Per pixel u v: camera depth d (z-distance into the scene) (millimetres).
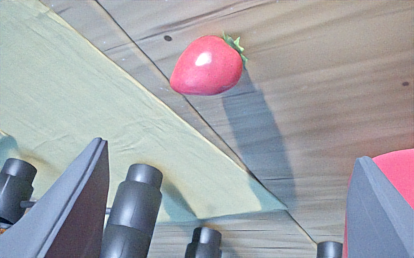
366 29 162
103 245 251
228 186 289
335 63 180
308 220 308
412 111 192
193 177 290
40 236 69
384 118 201
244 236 359
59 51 212
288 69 189
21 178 298
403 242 73
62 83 234
